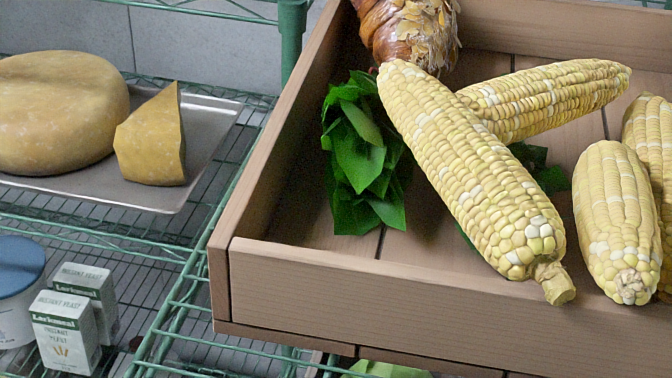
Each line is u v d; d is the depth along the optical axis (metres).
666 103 0.580
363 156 0.495
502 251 0.399
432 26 0.635
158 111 1.203
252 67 1.461
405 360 0.440
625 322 0.392
